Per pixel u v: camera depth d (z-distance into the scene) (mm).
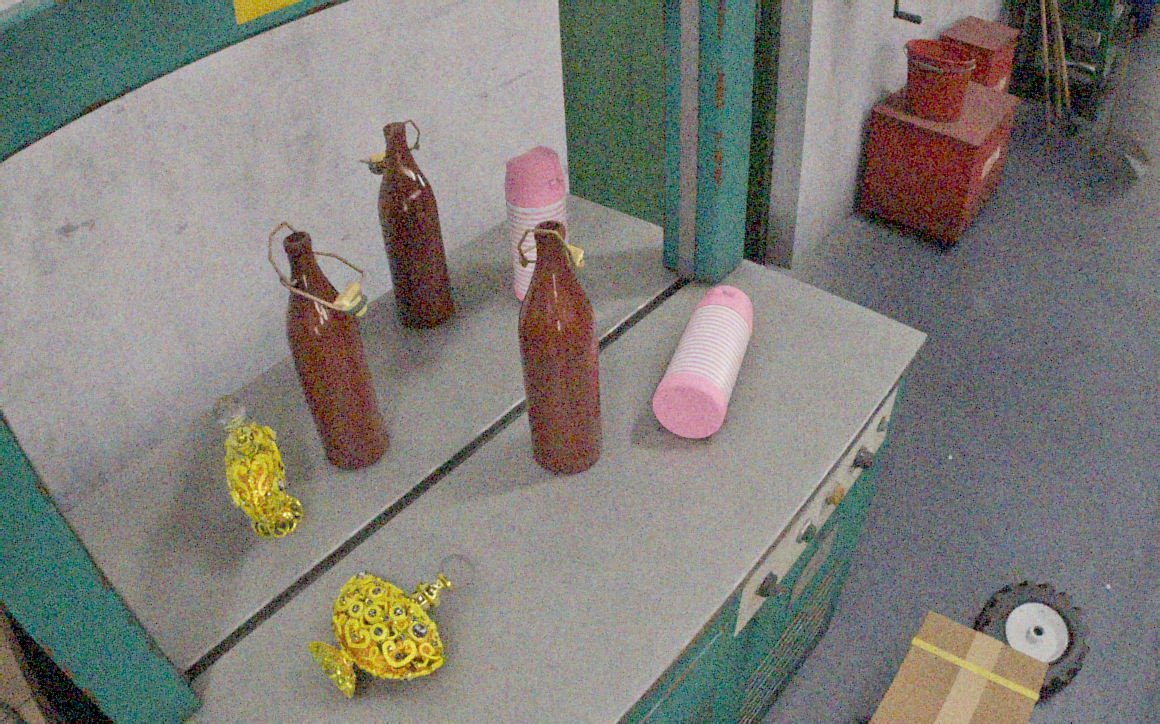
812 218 2381
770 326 953
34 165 673
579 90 1545
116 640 491
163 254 858
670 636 646
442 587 656
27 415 770
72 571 444
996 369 2023
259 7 408
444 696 608
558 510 755
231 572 701
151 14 355
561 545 723
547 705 601
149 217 822
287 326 700
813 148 2192
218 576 697
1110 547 1541
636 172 1815
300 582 703
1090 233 2579
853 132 2394
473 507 760
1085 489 1679
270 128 908
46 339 762
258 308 1007
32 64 310
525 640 648
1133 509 1614
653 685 617
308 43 895
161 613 661
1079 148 3176
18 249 693
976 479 1735
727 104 866
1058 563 1529
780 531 724
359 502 768
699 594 676
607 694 607
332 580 696
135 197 796
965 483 1729
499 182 1279
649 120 1771
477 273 1062
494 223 1310
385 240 904
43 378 775
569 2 1413
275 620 661
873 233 2559
